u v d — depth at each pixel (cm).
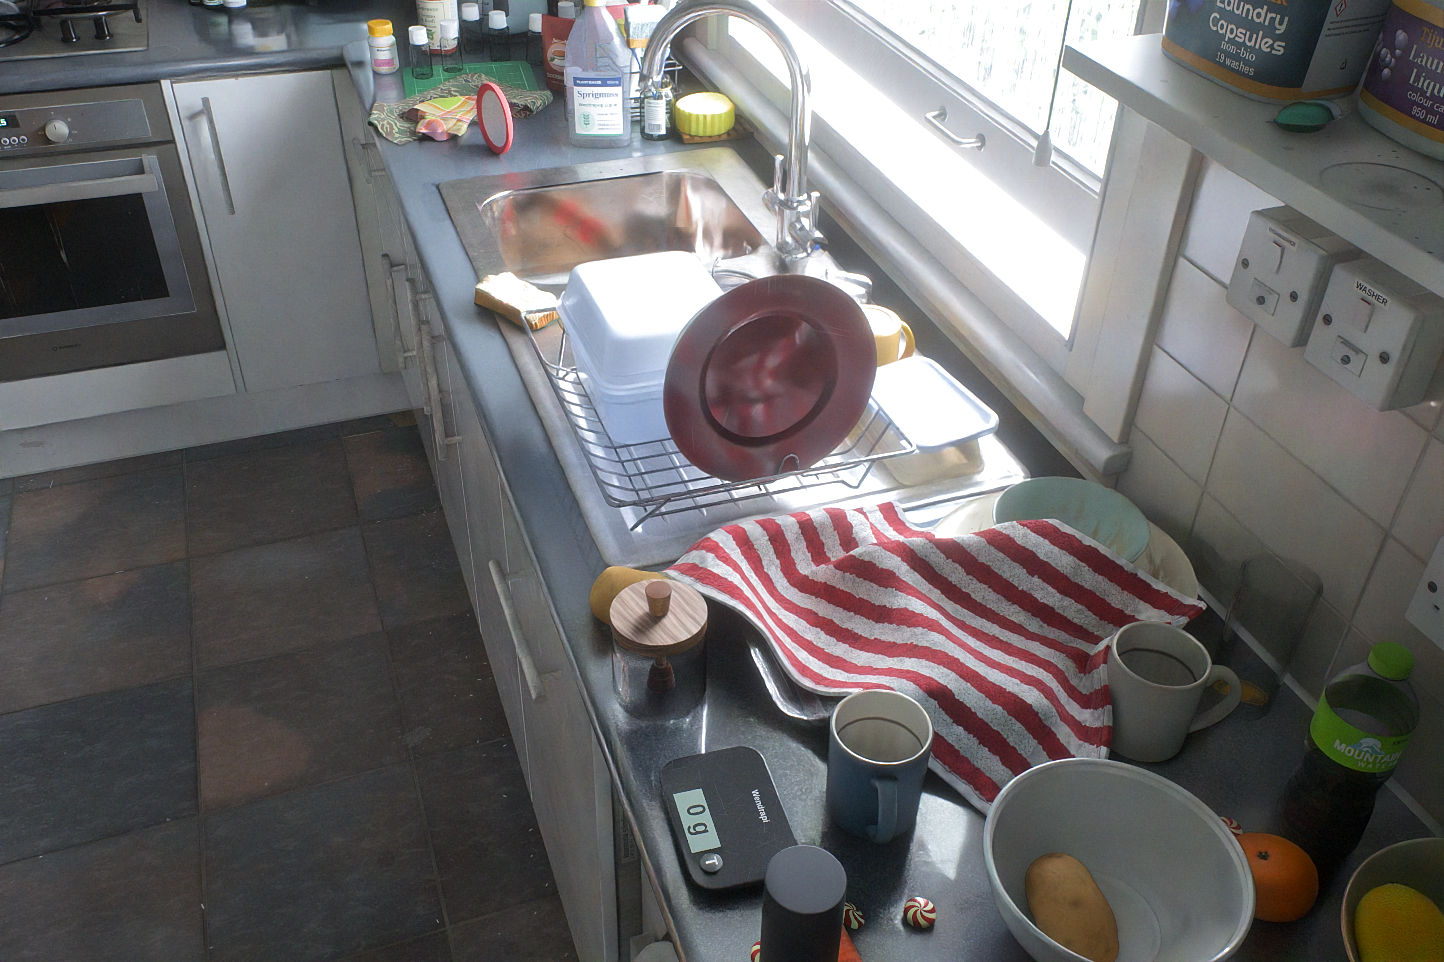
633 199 211.1
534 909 204.2
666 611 110.9
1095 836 102.7
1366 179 79.6
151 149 256.2
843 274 182.6
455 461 216.0
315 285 284.1
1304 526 114.9
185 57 248.5
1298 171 80.4
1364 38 87.6
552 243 210.2
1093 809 102.6
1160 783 100.0
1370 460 106.3
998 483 143.6
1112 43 99.5
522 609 166.8
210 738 231.2
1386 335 97.0
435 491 290.1
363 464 297.8
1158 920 98.6
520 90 236.1
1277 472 116.8
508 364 162.4
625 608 111.8
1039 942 89.2
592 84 210.6
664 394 130.2
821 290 130.9
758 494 138.3
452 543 275.7
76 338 272.7
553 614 127.2
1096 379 138.6
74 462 294.3
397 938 199.7
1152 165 123.3
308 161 268.2
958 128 167.2
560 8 251.2
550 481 143.0
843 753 100.5
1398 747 96.0
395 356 300.8
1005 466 146.5
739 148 219.1
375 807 219.6
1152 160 123.1
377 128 223.0
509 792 222.5
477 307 173.9
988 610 121.7
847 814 104.0
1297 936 98.9
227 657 247.4
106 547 272.7
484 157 214.0
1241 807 108.6
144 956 196.8
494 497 172.7
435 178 206.9
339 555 271.9
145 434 296.2
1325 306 102.1
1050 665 115.4
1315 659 116.9
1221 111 88.4
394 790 222.5
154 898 204.9
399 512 283.9
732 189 205.2
